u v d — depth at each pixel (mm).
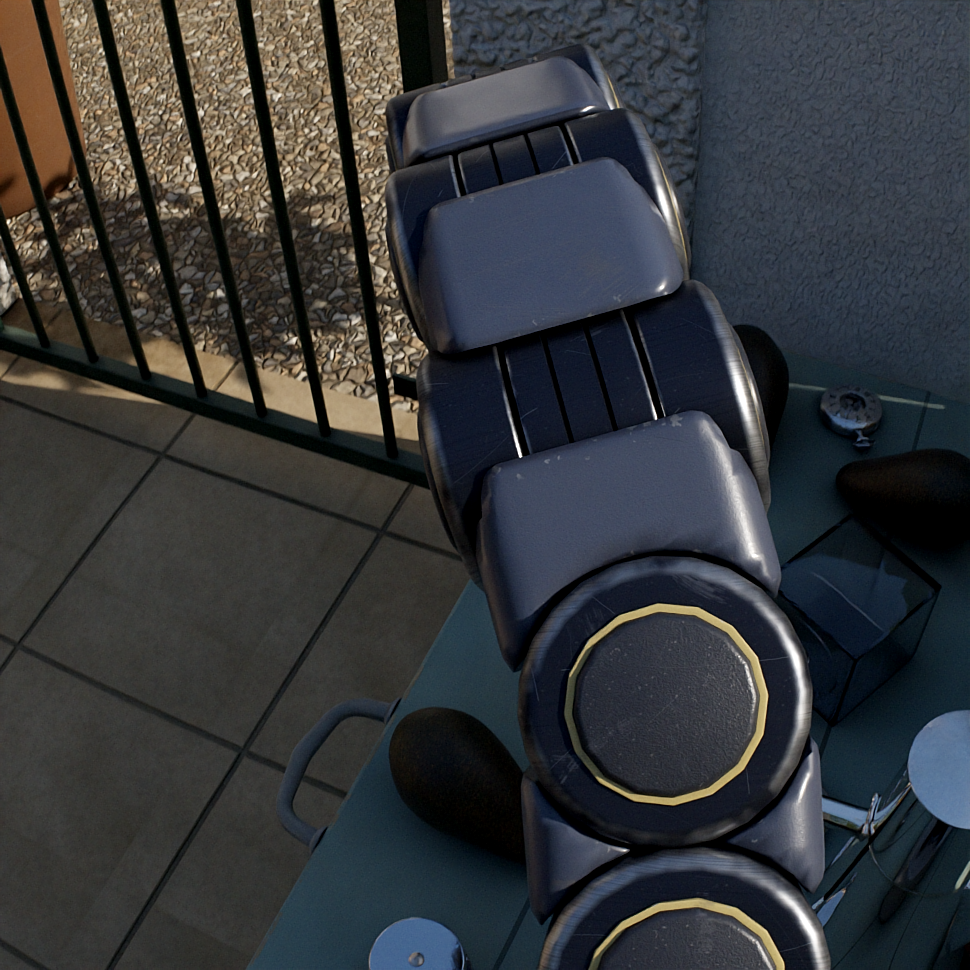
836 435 889
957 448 875
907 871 434
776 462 875
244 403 1543
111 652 1428
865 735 727
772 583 233
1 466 1634
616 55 888
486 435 241
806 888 224
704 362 238
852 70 824
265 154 1190
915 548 818
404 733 676
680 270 255
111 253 1427
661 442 235
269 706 1375
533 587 235
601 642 226
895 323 970
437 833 701
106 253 1421
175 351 1766
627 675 223
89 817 1283
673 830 222
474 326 251
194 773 1318
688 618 224
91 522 1561
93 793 1303
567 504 236
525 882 679
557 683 228
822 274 969
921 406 904
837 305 985
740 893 218
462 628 795
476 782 656
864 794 701
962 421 893
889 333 980
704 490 233
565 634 228
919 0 756
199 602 1472
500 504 237
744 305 1030
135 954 1175
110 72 1191
